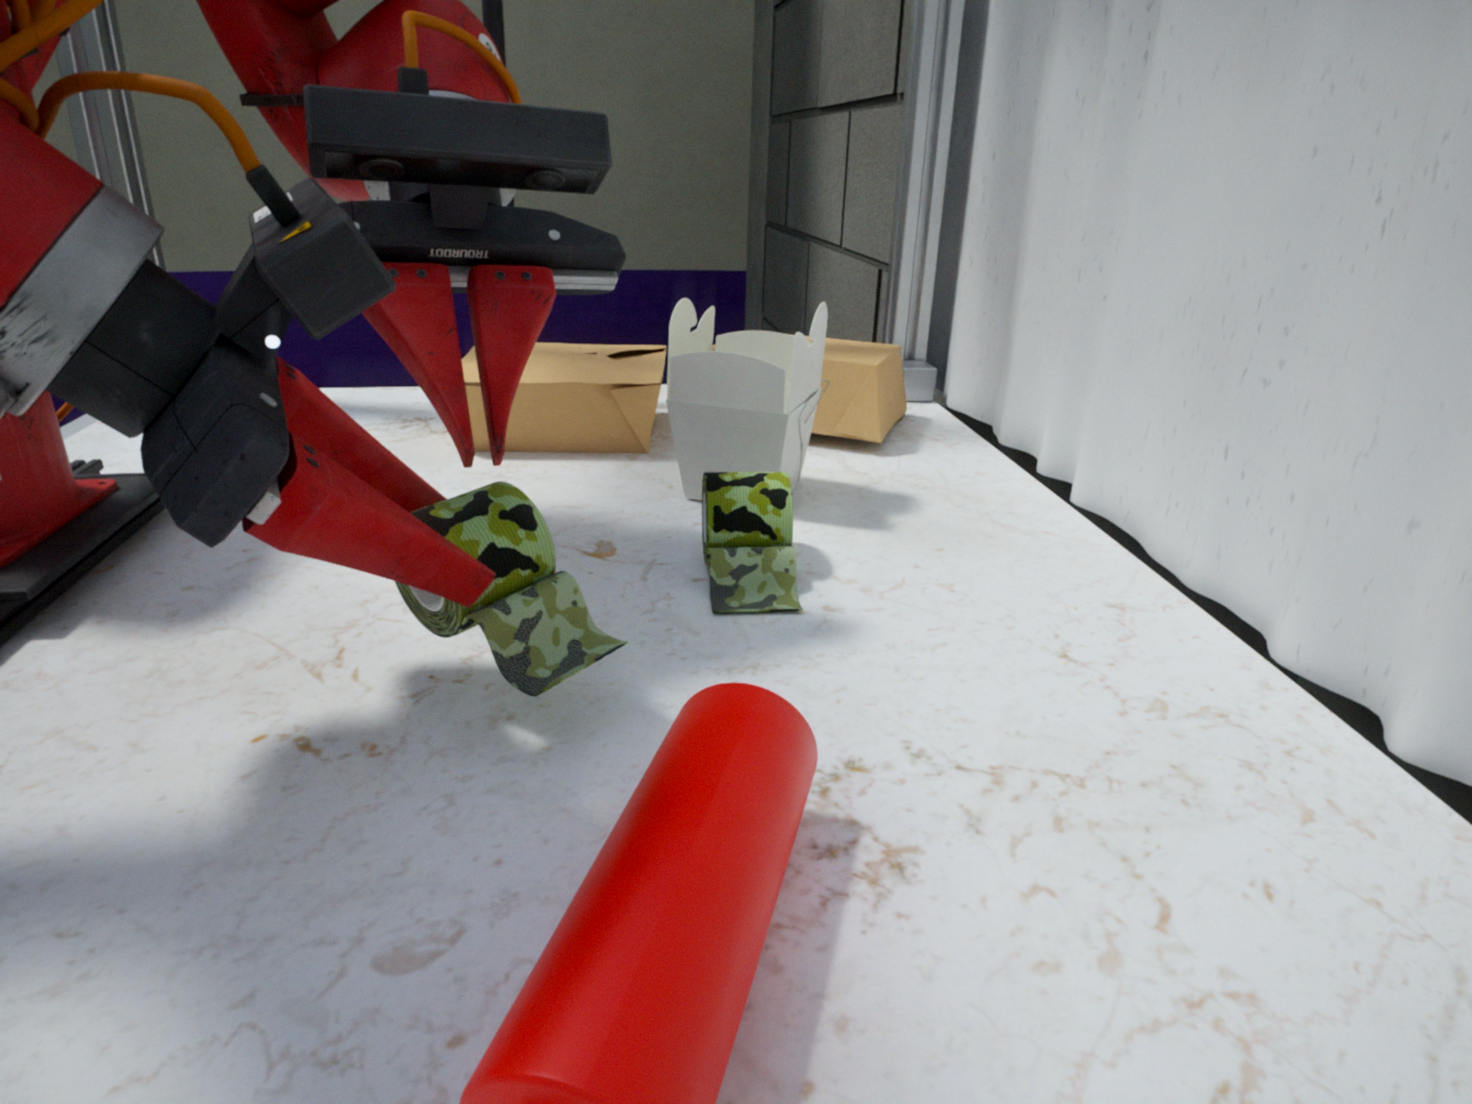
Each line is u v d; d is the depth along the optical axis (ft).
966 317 2.759
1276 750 1.223
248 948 0.862
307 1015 0.797
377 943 0.877
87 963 0.832
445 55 1.339
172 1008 0.794
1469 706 1.130
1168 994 0.849
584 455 2.327
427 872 0.970
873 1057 0.783
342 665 1.352
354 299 0.829
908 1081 0.762
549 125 1.200
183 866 0.957
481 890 0.949
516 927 0.905
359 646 1.406
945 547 1.847
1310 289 1.394
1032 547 1.862
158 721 1.200
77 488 1.726
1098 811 1.099
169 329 0.873
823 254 4.748
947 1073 0.769
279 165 6.117
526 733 1.212
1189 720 1.288
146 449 0.848
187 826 1.015
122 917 0.887
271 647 1.392
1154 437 1.843
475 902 0.933
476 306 1.316
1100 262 2.040
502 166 1.190
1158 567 2.005
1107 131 1.943
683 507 2.007
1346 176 1.307
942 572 1.734
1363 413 1.261
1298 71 1.366
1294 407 1.444
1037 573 1.744
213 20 1.323
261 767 1.121
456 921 0.908
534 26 6.039
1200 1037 0.804
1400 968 0.876
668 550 1.788
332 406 1.190
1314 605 1.373
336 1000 0.814
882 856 1.018
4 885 0.914
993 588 1.676
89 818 1.017
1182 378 1.729
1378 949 0.899
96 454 2.228
